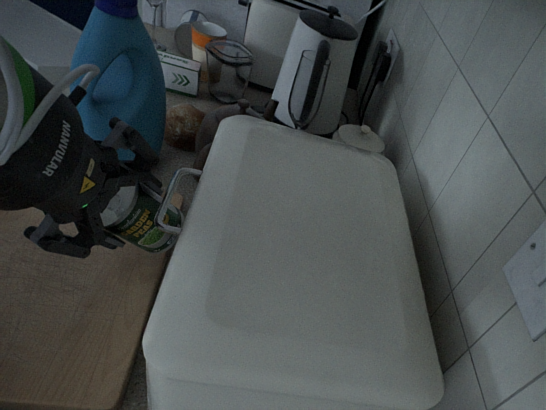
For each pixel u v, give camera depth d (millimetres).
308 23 759
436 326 509
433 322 518
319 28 755
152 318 319
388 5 1057
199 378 301
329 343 343
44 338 431
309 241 420
